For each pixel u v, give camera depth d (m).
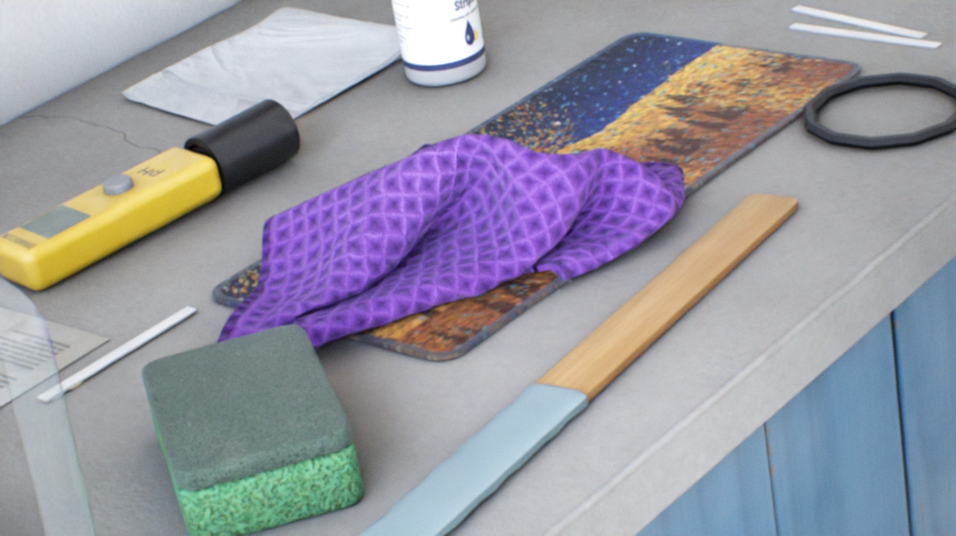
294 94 1.202
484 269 0.964
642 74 1.158
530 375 0.906
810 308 0.920
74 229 1.046
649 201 0.990
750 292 0.940
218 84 1.232
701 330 0.917
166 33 1.326
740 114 1.095
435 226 1.013
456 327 0.946
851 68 1.124
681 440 0.857
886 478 1.018
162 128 1.200
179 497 0.826
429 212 0.983
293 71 1.232
